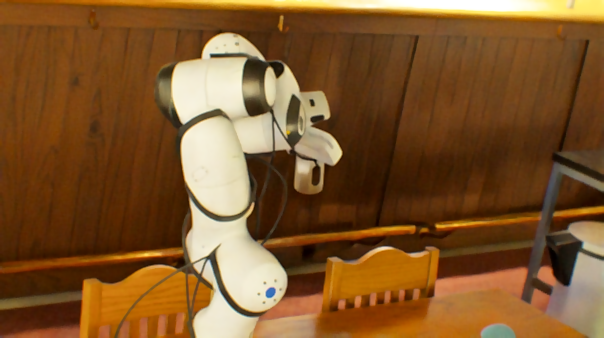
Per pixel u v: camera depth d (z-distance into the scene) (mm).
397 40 5610
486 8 5778
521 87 6184
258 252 2477
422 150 5920
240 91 2411
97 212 4971
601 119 6624
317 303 5324
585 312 4734
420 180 5976
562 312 4791
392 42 5597
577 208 6417
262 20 5121
